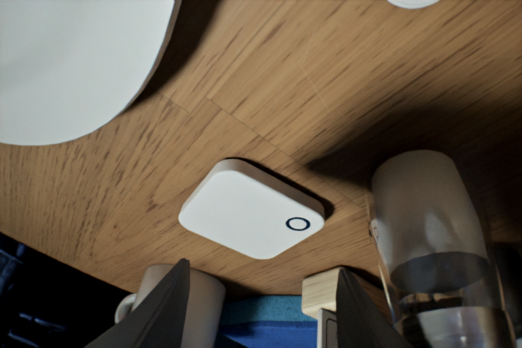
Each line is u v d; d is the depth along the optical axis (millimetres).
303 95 108
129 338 61
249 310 243
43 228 224
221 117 120
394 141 116
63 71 97
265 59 100
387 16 84
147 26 79
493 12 77
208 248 201
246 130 123
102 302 3073
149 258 228
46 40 96
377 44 91
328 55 96
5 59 105
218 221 157
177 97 117
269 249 170
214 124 124
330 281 188
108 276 275
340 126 115
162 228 192
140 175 155
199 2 90
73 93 102
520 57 84
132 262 240
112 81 94
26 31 96
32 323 3911
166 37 81
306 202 141
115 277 273
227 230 162
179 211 174
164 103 120
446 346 66
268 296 242
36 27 95
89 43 88
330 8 86
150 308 71
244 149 131
